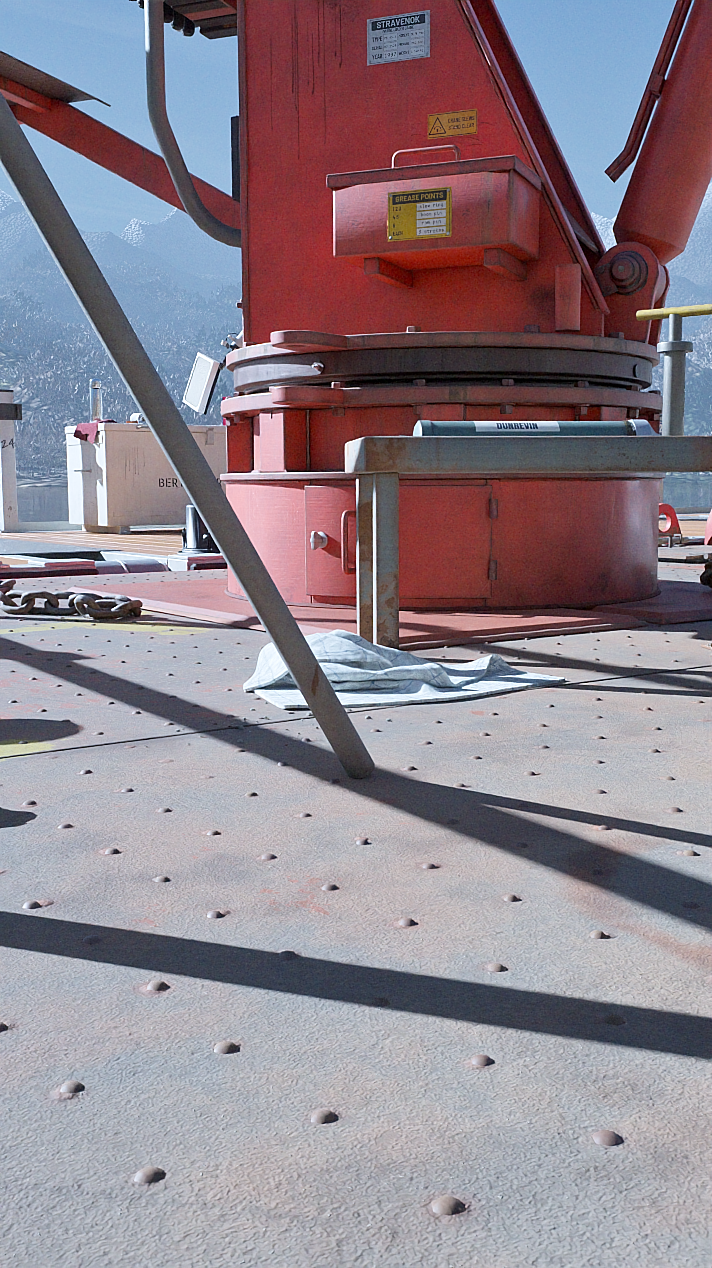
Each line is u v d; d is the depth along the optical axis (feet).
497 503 7.396
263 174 8.454
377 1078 1.747
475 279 7.994
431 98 7.968
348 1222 1.406
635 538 8.041
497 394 7.355
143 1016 1.954
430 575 7.474
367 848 2.837
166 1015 1.957
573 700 4.756
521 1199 1.449
